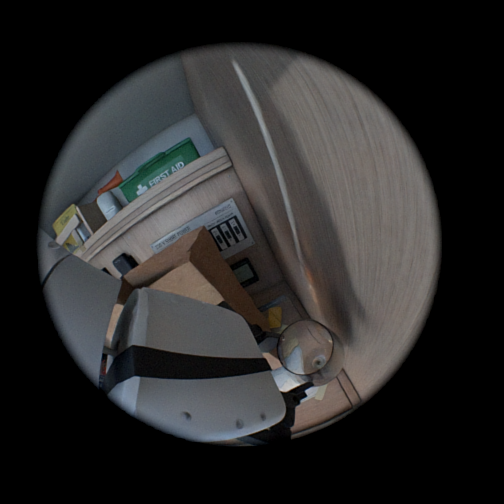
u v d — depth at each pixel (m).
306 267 0.237
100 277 0.051
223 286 0.297
